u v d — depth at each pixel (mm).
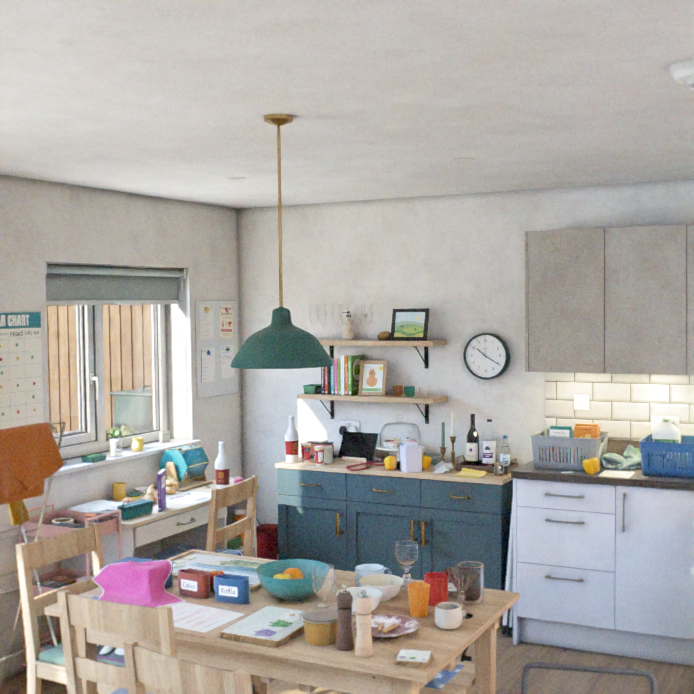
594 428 5089
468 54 2493
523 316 5552
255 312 6372
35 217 4800
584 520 4837
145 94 2914
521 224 5533
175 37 2300
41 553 3743
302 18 2162
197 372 6002
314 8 2090
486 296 5648
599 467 5015
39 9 2064
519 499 4986
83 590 3914
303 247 6186
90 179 4825
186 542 5563
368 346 6009
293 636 2981
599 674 4611
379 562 5581
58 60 2495
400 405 5928
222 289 6246
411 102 3082
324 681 2875
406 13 2133
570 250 5021
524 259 5534
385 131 3596
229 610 3258
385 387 5827
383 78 2749
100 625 2979
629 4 2080
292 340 3208
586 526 4834
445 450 5620
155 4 2045
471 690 4445
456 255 5720
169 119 3310
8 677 4647
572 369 5045
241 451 6460
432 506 5407
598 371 4984
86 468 5085
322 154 4128
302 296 6206
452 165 4502
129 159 4192
